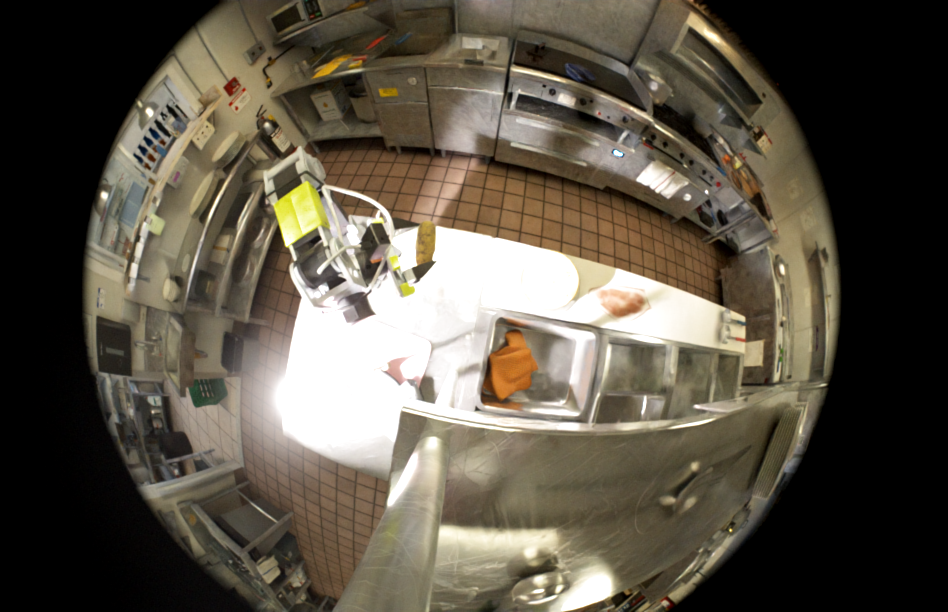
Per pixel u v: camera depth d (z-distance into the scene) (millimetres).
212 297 893
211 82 376
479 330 601
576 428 158
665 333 592
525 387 655
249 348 1312
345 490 1225
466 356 588
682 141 812
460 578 111
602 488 135
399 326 603
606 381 744
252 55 520
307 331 599
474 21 922
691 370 687
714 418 139
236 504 847
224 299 1221
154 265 504
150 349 457
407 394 541
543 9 688
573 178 1563
